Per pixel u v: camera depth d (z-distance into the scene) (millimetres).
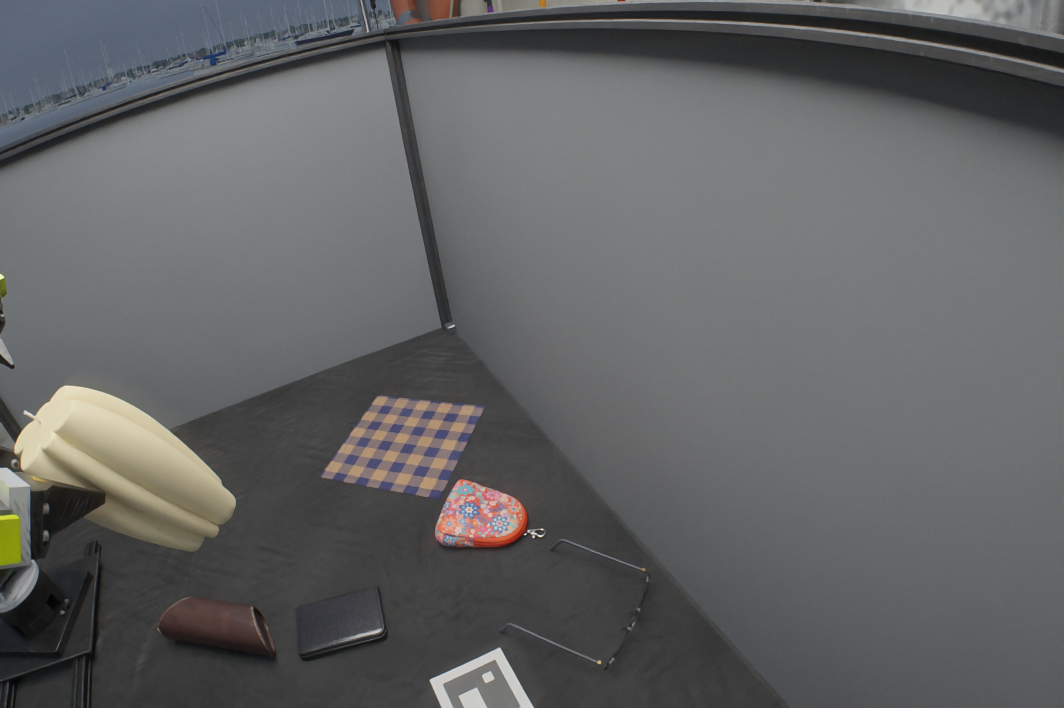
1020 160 182
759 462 429
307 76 844
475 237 862
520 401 946
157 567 729
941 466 271
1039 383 204
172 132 786
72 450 265
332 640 604
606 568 669
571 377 718
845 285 300
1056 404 198
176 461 315
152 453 299
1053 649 214
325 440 934
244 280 957
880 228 265
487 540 705
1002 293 211
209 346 980
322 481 853
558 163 554
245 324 995
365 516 785
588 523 731
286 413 1010
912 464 290
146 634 633
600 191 505
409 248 1078
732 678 526
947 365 251
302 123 878
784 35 250
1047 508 211
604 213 513
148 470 296
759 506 446
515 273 766
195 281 915
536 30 493
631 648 575
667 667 550
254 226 922
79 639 595
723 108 335
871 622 353
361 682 574
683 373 489
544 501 772
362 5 2084
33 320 797
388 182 997
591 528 723
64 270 792
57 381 862
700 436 496
